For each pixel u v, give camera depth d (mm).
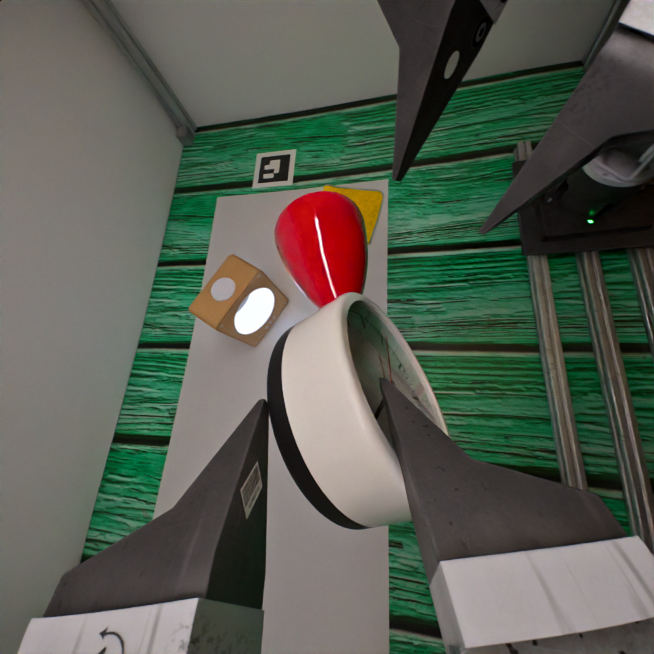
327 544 413
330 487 102
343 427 94
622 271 438
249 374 510
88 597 62
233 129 697
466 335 456
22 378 406
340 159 608
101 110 517
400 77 114
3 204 387
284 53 566
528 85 562
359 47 551
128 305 560
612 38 74
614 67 76
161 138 648
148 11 517
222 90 638
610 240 429
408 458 75
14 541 396
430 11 98
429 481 69
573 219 433
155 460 504
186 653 51
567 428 383
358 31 529
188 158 700
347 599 391
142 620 56
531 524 58
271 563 421
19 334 402
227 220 620
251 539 82
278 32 536
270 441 469
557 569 51
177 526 71
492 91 575
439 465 72
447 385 441
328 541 414
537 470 391
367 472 94
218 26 533
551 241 445
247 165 656
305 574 409
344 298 128
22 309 406
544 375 416
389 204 553
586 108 84
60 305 450
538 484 64
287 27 529
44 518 431
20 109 404
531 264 459
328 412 97
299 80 609
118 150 547
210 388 518
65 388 457
